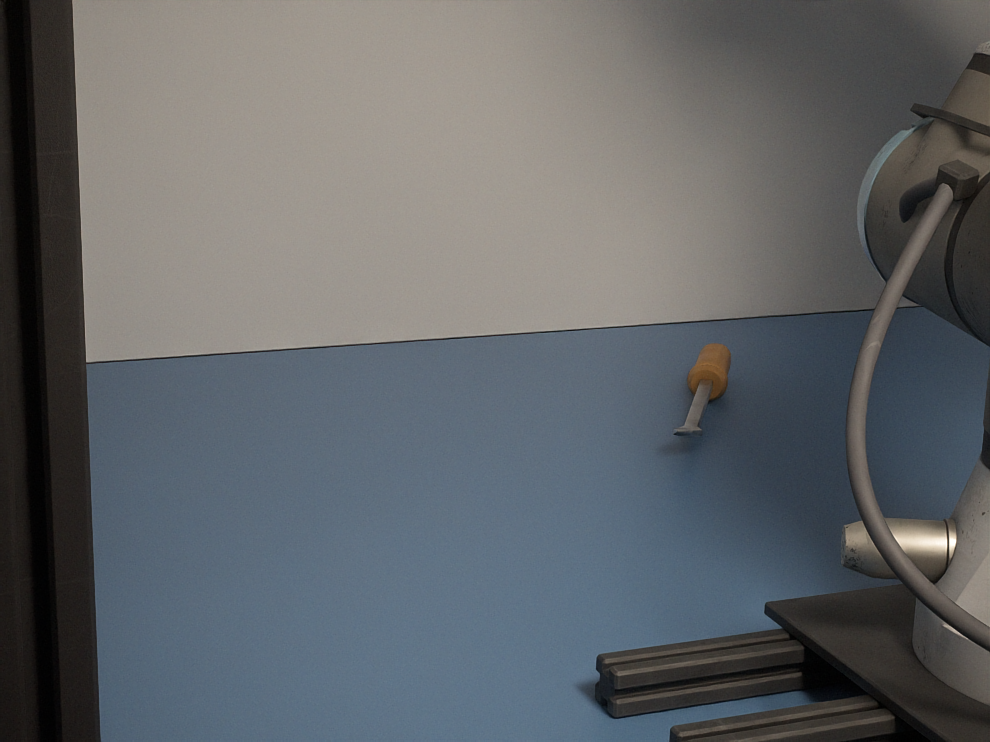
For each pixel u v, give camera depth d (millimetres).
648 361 1230
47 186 417
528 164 1267
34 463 440
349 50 1198
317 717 686
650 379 1184
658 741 674
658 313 1337
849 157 1363
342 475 973
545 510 925
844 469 1005
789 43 1318
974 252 679
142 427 1050
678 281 1336
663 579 835
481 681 722
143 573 826
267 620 777
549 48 1250
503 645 757
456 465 995
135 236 1178
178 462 988
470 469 988
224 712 689
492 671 731
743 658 705
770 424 1089
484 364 1211
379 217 1237
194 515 905
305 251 1223
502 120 1251
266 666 730
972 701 655
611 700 691
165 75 1158
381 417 1082
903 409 1129
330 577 827
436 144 1238
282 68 1185
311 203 1216
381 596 806
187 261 1195
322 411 1092
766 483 978
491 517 913
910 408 1132
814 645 707
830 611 735
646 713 696
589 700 707
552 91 1259
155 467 978
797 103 1334
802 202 1358
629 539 886
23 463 439
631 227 1310
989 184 690
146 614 780
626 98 1282
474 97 1239
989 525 658
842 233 1378
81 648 450
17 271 426
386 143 1225
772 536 896
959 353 1275
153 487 945
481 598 807
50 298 424
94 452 1001
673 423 1086
